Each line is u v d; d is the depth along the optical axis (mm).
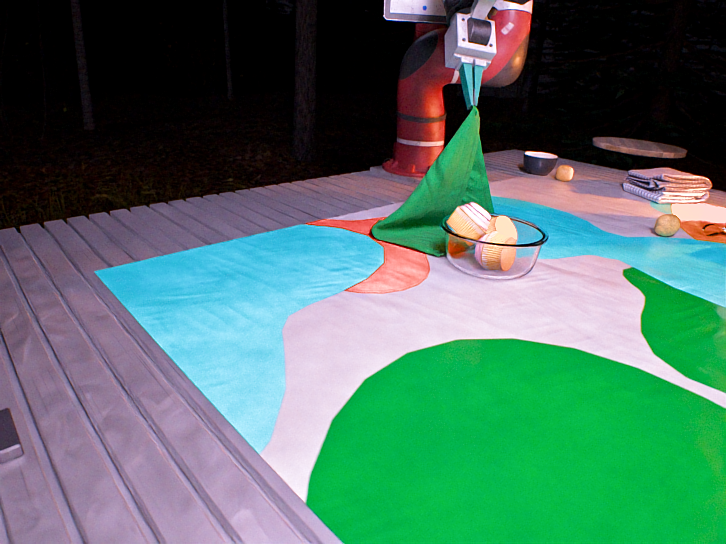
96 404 442
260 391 473
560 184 1398
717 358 563
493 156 1783
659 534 338
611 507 361
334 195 1161
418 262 797
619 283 757
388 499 362
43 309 597
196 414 456
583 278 769
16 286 676
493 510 356
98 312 598
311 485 370
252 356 527
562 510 357
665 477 389
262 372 501
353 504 356
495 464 399
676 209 1211
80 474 366
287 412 447
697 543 331
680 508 360
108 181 4236
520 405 471
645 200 1280
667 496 371
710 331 624
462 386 496
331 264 772
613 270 806
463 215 741
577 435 434
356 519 344
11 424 393
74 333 551
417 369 520
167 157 5887
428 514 351
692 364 549
